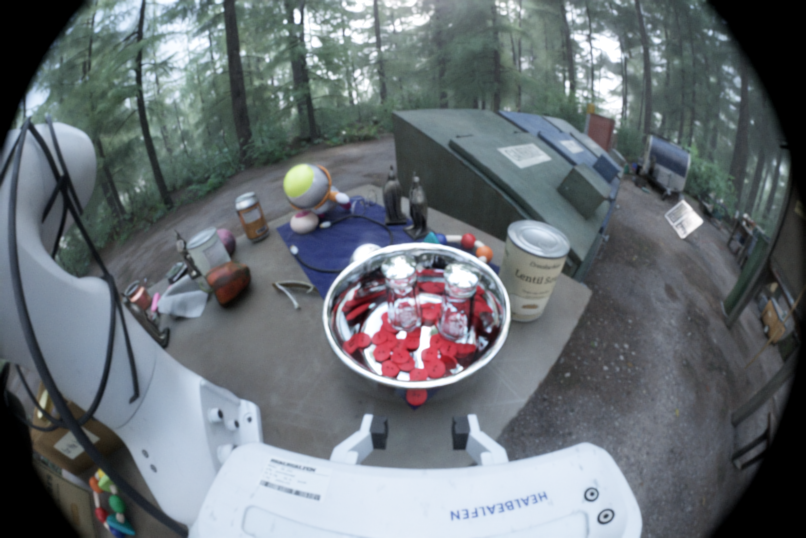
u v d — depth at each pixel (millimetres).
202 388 170
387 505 67
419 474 83
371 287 334
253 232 531
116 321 92
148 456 82
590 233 520
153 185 6482
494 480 73
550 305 324
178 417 123
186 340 313
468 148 591
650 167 3527
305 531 51
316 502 65
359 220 582
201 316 360
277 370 278
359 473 83
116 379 76
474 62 7909
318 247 502
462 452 190
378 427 124
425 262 340
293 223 533
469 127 745
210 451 130
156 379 118
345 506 65
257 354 297
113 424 65
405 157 763
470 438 113
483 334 272
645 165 3907
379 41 13055
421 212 458
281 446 199
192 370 267
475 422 122
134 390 88
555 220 500
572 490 54
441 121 721
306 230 543
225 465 73
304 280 420
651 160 3426
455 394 243
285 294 394
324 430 217
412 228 509
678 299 1225
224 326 340
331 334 226
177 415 123
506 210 552
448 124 718
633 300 1368
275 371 277
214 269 348
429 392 247
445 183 680
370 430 122
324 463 88
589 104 1869
